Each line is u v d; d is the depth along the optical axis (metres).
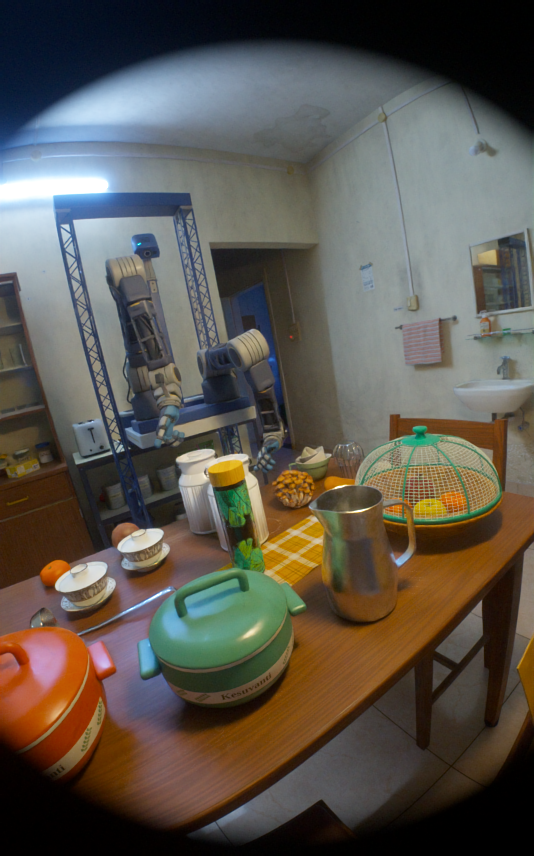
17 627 0.643
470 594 0.537
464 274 2.143
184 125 2.094
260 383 1.042
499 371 2.015
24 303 1.960
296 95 1.967
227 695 0.391
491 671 0.882
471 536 0.690
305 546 0.772
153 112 1.884
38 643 0.414
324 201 2.889
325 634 0.522
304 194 2.952
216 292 2.624
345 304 3.057
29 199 1.880
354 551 0.503
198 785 0.328
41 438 2.084
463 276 2.153
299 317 3.614
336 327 3.226
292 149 2.652
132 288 0.924
